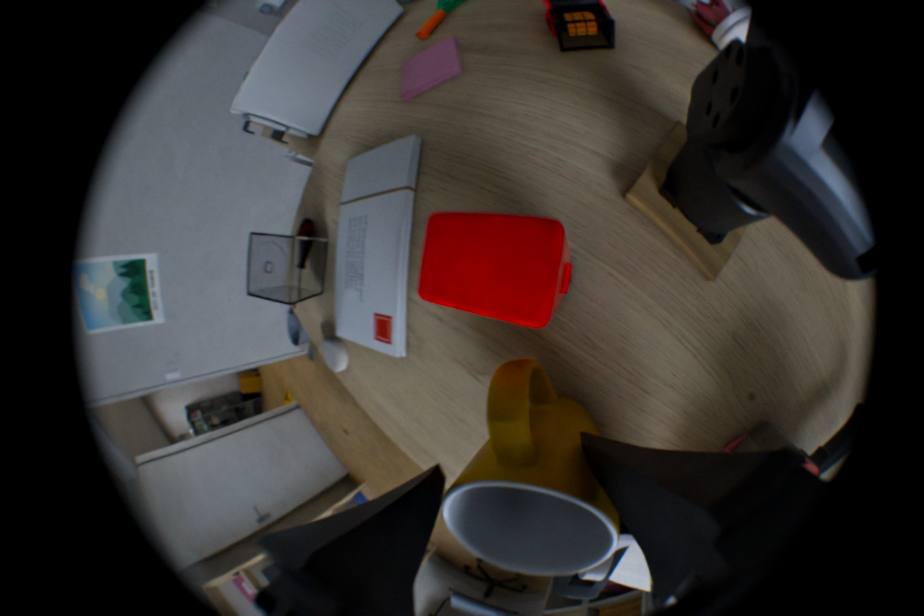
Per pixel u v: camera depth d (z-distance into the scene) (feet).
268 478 3.793
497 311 0.264
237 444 3.821
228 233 2.438
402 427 0.795
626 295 0.460
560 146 0.481
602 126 0.426
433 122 0.622
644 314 0.445
